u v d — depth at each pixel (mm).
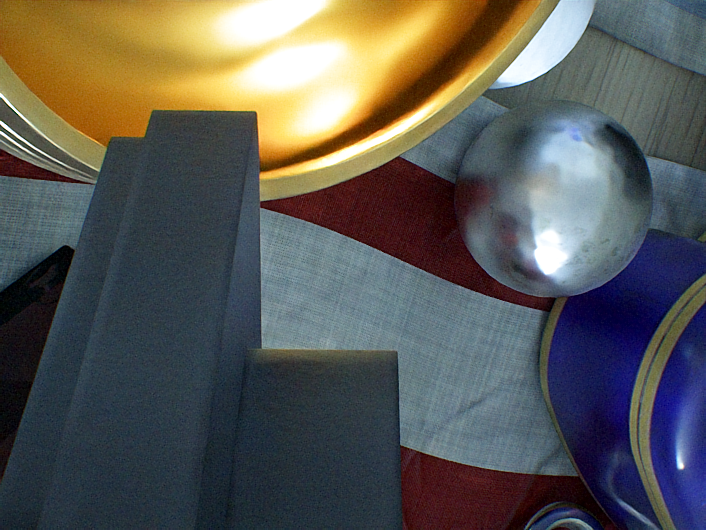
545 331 451
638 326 430
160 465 64
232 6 310
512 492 471
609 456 446
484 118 419
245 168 86
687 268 434
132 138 92
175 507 61
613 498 465
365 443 80
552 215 389
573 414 449
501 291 443
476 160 400
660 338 424
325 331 412
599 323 438
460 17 301
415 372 434
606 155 392
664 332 424
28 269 358
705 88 466
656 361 422
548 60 369
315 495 77
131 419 66
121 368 69
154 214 81
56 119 239
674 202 471
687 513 432
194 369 69
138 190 84
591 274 398
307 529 74
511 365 454
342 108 297
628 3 435
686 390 416
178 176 85
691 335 419
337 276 409
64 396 70
